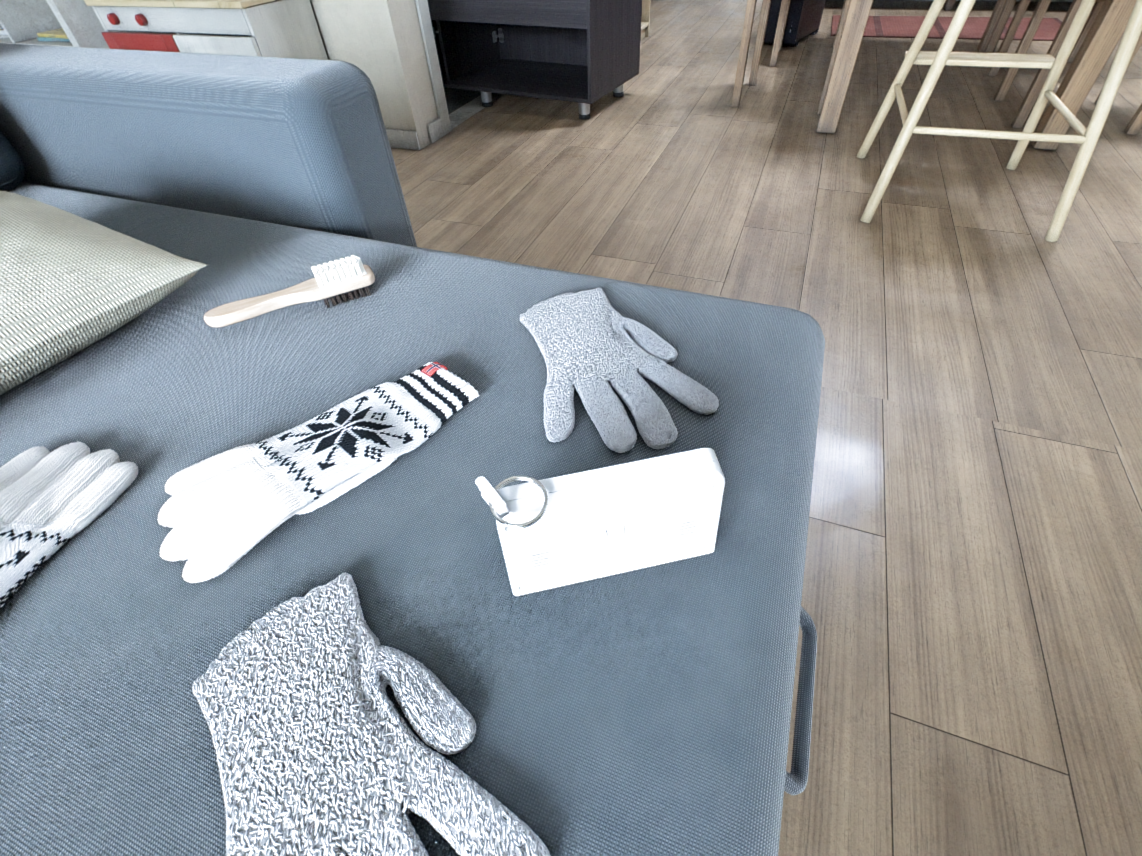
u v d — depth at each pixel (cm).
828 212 163.0
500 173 195.4
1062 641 72.4
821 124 207.7
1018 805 60.2
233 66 69.6
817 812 60.5
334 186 70.4
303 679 29.6
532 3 208.4
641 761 27.1
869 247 147.4
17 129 84.2
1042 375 108.9
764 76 269.4
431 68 209.4
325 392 48.0
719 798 25.9
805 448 42.4
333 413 44.4
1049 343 115.8
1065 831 58.4
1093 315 122.0
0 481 39.7
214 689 29.6
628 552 33.2
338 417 43.8
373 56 197.2
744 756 27.3
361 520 38.1
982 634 73.5
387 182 77.8
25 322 45.6
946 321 122.7
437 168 201.4
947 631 73.9
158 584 35.3
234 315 53.2
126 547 37.4
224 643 32.3
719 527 36.5
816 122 219.1
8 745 28.9
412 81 202.9
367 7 186.0
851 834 59.0
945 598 77.2
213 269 64.6
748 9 212.4
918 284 133.7
